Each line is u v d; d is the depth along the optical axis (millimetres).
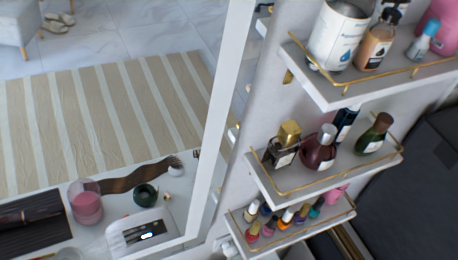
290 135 652
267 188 711
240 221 928
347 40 480
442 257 973
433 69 583
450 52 602
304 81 528
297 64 537
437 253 986
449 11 568
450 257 950
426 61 594
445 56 613
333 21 469
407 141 1000
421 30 620
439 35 592
